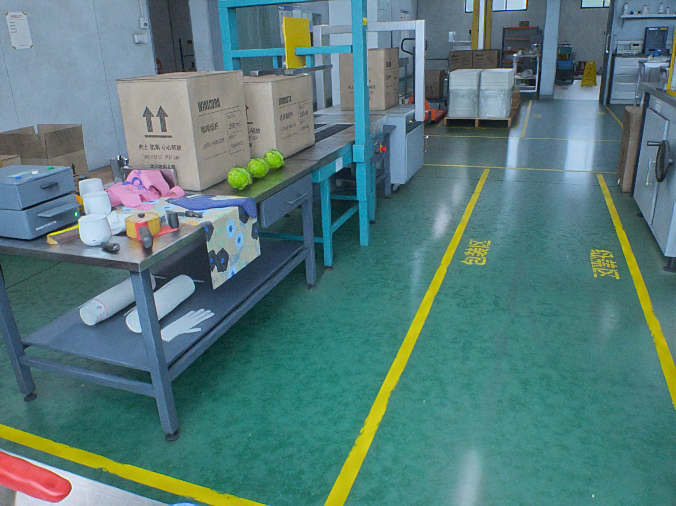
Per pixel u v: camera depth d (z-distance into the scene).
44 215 1.639
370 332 2.338
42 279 3.034
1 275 1.797
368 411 1.838
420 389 1.941
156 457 1.662
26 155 3.925
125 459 1.657
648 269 2.822
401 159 4.238
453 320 2.405
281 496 1.500
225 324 1.986
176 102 2.014
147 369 1.703
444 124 7.707
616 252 3.061
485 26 11.644
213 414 1.854
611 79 9.640
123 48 5.604
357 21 2.822
